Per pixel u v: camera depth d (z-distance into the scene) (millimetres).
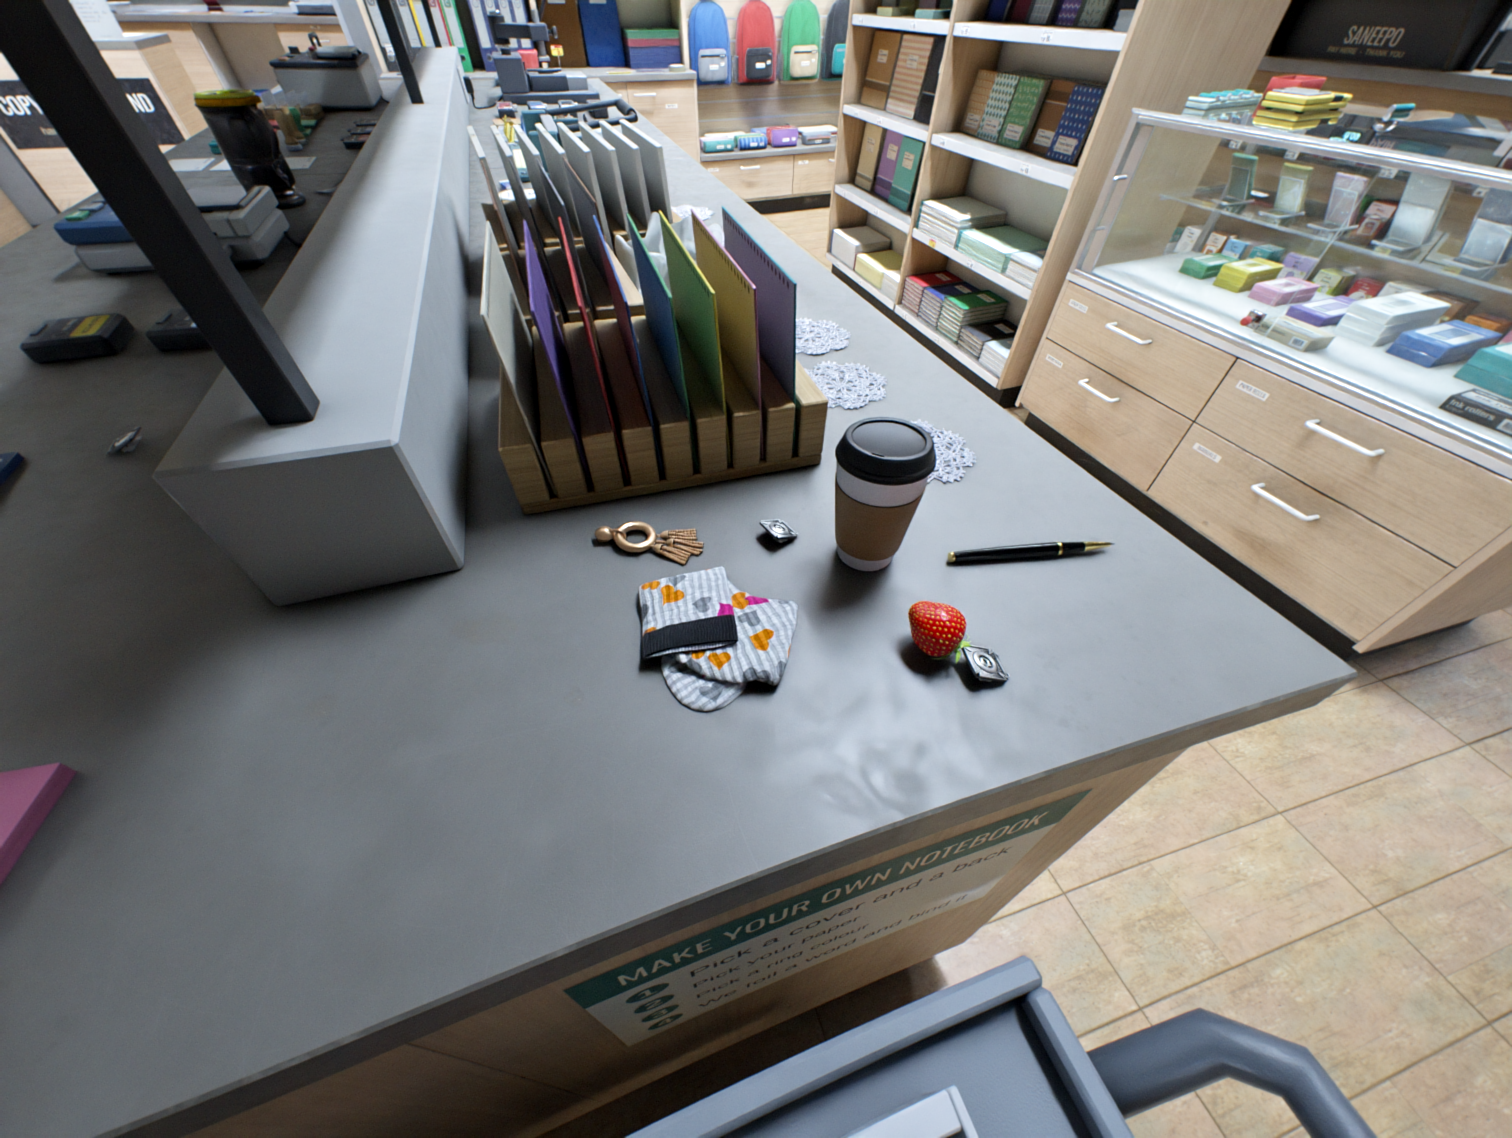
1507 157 2176
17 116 3340
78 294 798
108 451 533
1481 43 2143
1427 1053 942
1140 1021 961
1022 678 361
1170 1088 250
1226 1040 247
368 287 525
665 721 340
